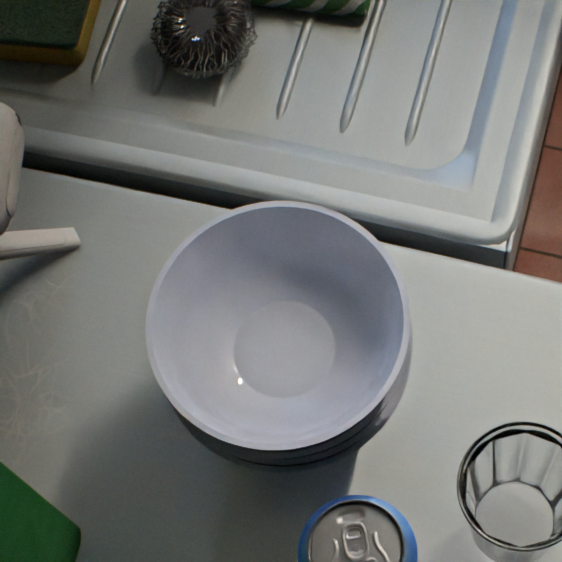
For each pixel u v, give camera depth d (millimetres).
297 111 1045
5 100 1046
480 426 980
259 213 898
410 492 970
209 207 1022
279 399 915
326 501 970
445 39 1057
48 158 1041
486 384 987
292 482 973
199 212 1020
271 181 1024
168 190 1048
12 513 834
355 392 902
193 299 912
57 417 987
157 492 973
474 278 1005
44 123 1040
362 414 862
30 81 1056
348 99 1044
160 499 972
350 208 1017
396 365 869
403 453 976
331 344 924
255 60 1056
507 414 982
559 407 982
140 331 1000
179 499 972
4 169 810
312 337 925
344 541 841
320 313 928
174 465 977
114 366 994
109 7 1070
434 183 1023
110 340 999
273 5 1056
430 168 1032
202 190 1034
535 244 1973
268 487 973
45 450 981
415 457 976
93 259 1013
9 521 832
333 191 1022
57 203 1024
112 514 970
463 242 1014
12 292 1009
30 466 979
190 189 1037
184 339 908
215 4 1031
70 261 1013
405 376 903
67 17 1030
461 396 985
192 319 913
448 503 968
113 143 1035
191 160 1030
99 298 1006
